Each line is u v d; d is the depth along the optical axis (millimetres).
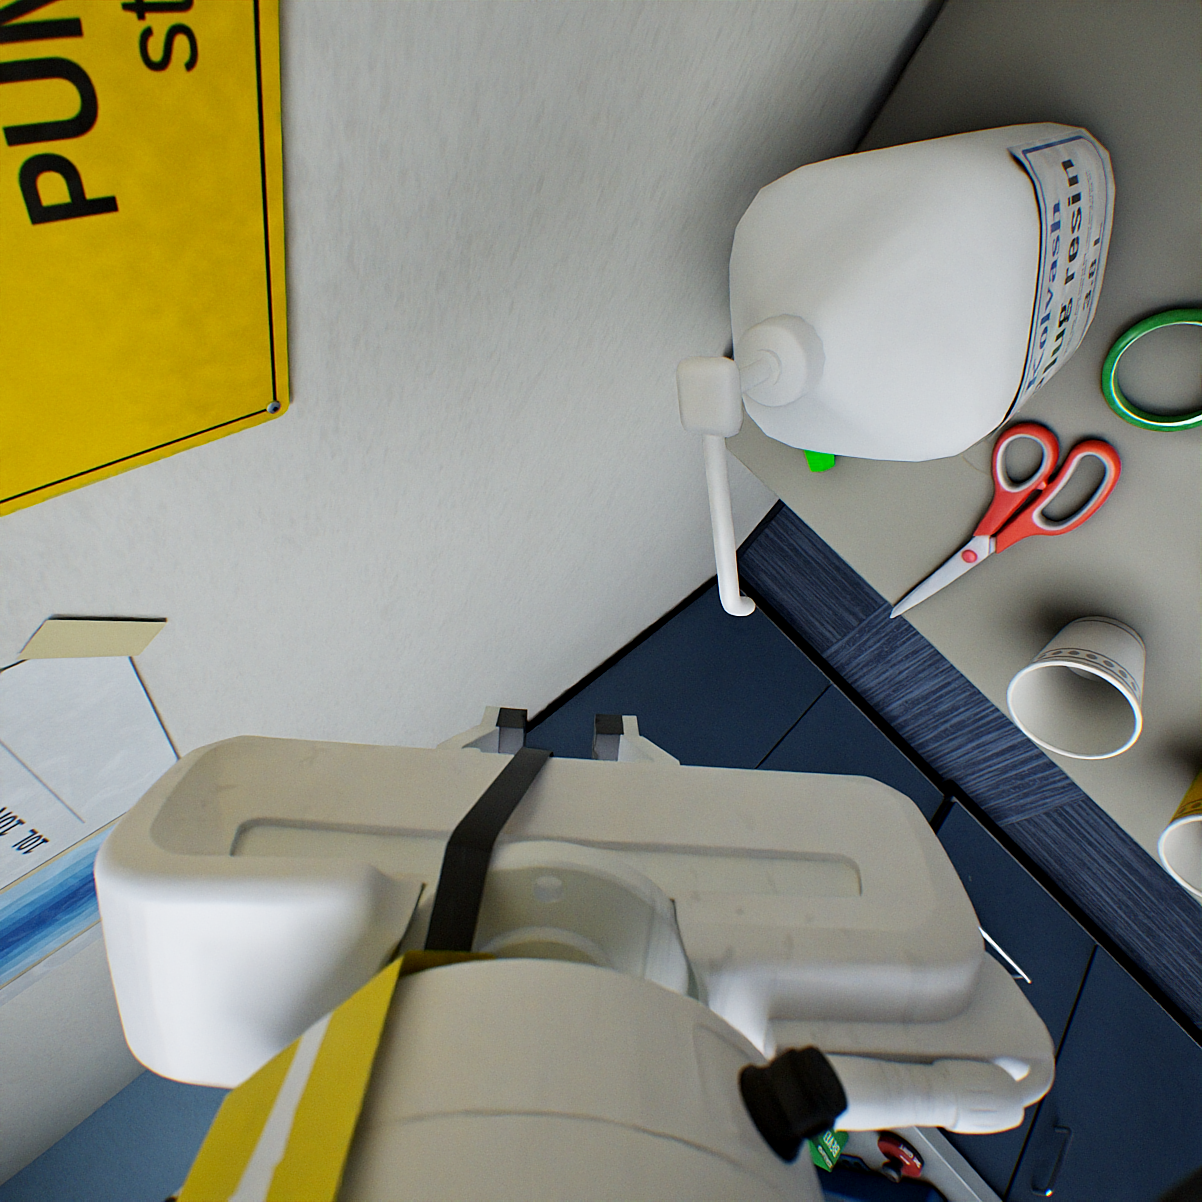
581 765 194
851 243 287
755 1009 135
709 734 1549
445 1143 73
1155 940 1578
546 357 408
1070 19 354
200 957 131
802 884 158
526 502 555
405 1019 89
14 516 235
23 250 174
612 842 164
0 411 201
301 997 133
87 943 593
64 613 286
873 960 135
